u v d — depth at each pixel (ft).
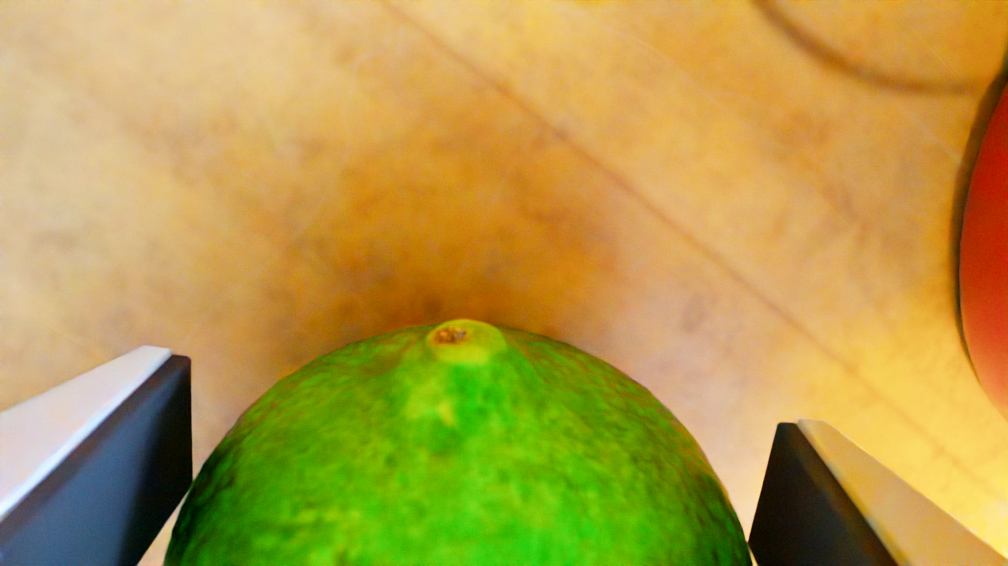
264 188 0.279
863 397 0.357
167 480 0.225
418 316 0.305
